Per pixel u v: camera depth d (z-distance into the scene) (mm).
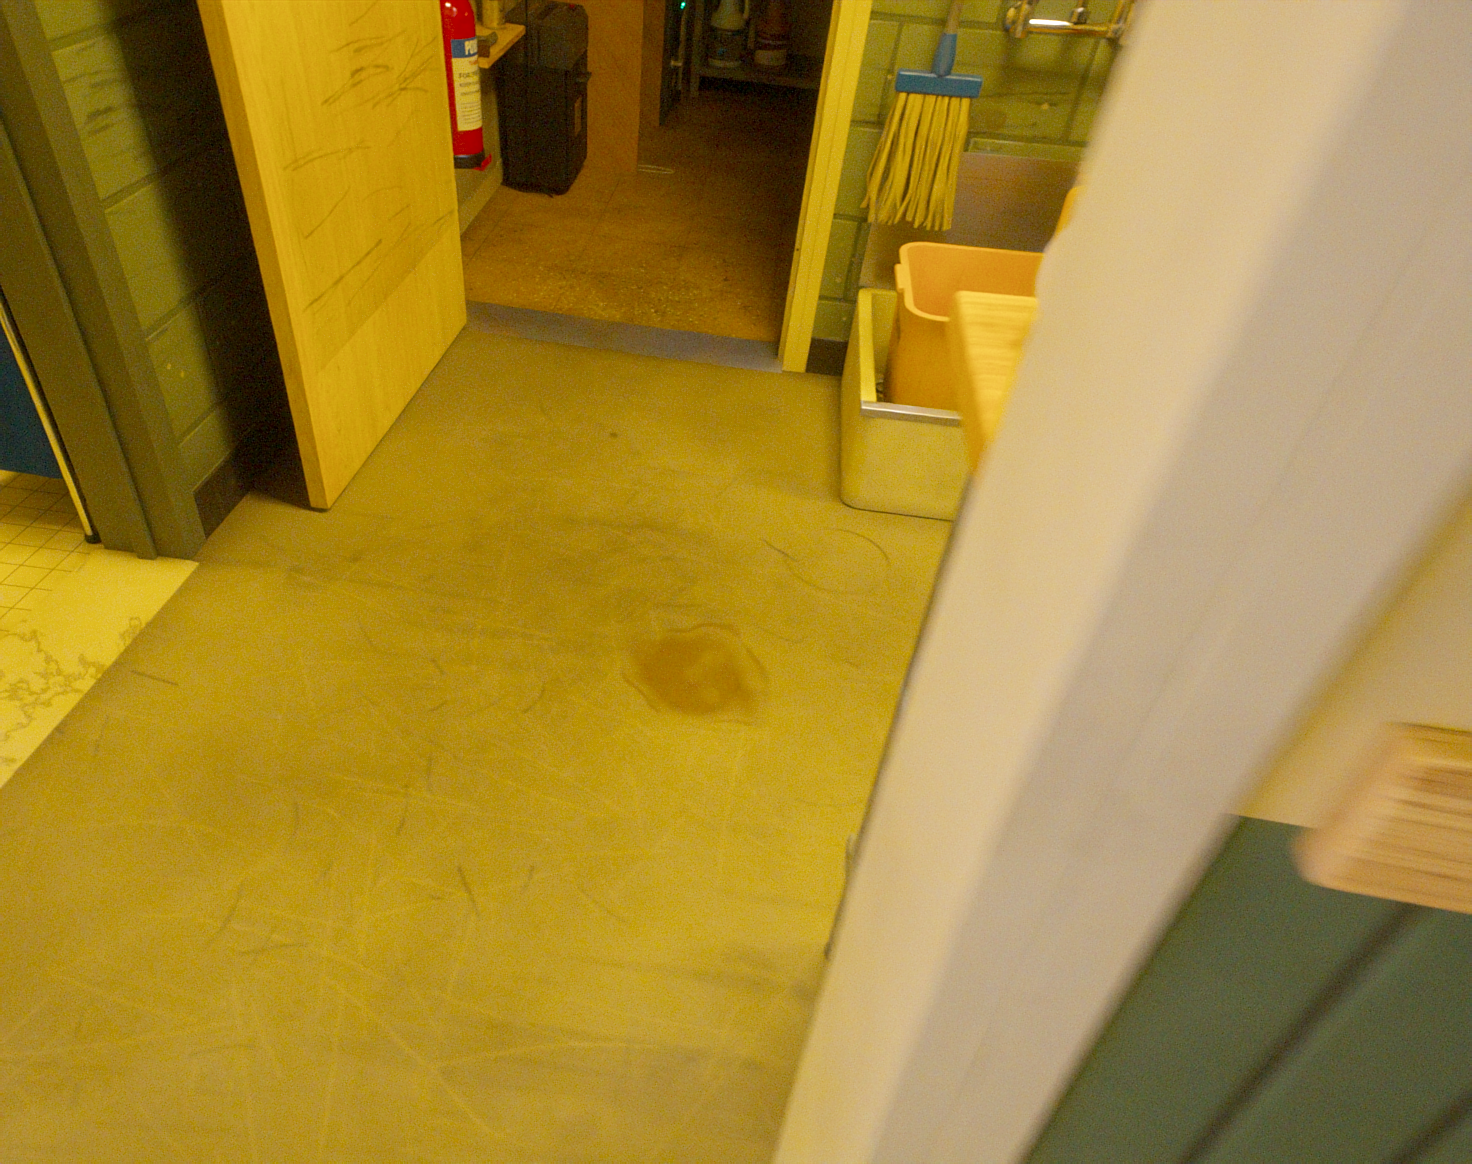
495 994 1282
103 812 1452
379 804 1488
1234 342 222
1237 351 224
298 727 1590
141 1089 1182
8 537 1888
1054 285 350
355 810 1478
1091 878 337
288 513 2012
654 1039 1255
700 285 3068
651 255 3215
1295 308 217
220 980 1278
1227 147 236
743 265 3216
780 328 2880
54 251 1528
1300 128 206
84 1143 1141
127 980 1274
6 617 1732
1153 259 267
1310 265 212
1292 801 321
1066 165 2307
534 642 1779
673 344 2736
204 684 1646
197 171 1785
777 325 2894
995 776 335
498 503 2099
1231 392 229
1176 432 237
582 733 1622
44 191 1474
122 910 1342
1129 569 261
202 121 1786
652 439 2353
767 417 2479
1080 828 323
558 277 3019
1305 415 231
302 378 1835
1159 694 285
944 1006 394
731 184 3798
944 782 401
